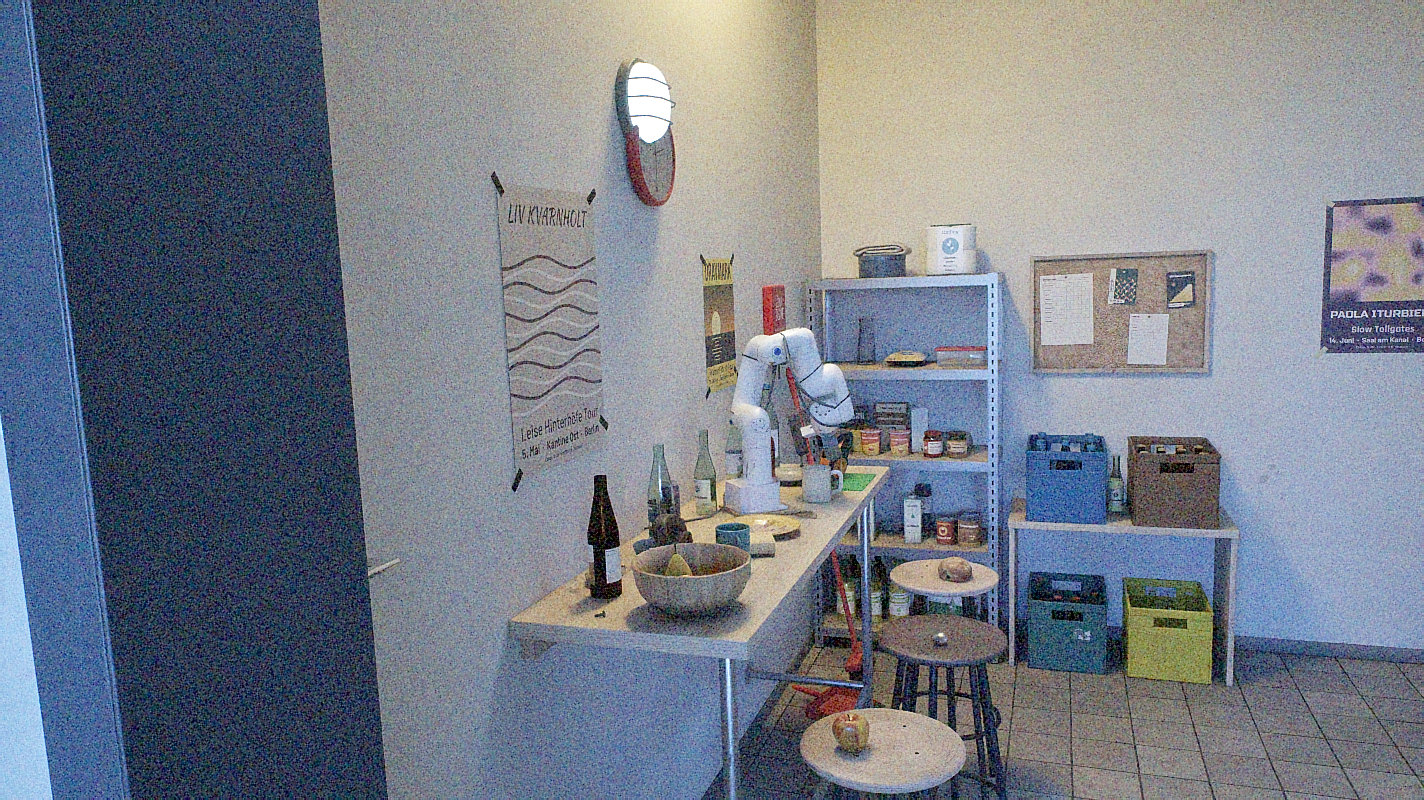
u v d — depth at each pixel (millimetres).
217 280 472
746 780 3272
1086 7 4041
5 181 402
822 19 4393
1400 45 3712
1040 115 4154
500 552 1943
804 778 3271
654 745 2696
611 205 2412
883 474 3197
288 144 515
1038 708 3716
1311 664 4010
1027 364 4310
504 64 1944
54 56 395
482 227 1874
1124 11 3998
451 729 1790
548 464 2120
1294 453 4017
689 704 2951
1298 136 3860
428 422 1718
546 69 2102
